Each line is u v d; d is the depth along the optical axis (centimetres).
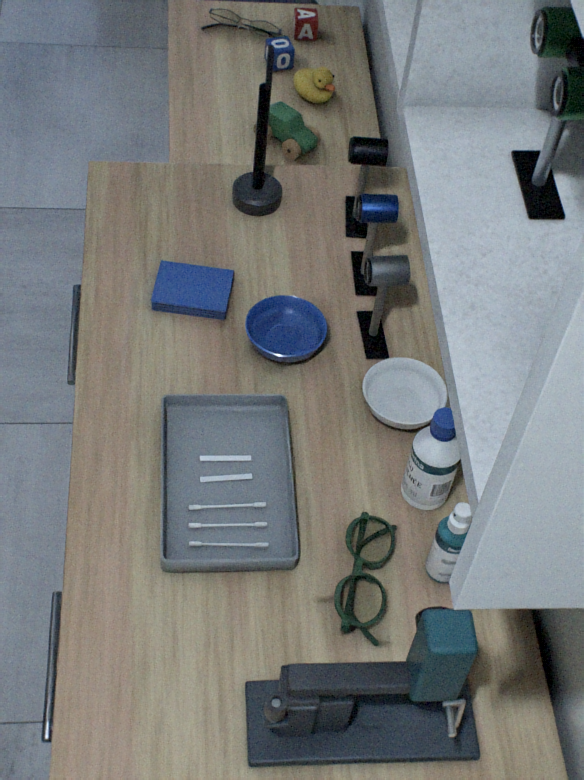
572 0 52.1
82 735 101.9
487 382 72.9
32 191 266.2
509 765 103.4
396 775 102.0
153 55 300.3
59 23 305.1
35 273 250.9
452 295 77.3
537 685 108.2
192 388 126.2
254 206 142.2
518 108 89.9
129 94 290.0
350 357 130.7
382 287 126.1
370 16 209.0
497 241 80.8
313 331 131.3
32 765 186.4
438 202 82.7
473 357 74.1
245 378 127.6
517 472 54.5
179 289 132.8
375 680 96.7
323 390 127.5
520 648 110.4
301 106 194.9
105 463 119.4
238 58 201.4
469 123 88.4
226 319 132.7
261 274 137.5
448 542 108.2
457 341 74.8
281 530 115.8
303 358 127.7
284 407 123.0
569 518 58.0
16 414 227.7
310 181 148.1
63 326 242.4
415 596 112.8
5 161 271.5
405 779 101.9
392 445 123.7
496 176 84.9
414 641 95.3
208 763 101.3
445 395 124.8
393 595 112.7
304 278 137.6
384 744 102.6
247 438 122.3
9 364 235.2
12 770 185.7
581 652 103.1
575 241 81.4
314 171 149.3
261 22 208.3
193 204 143.8
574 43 76.5
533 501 56.5
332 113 194.5
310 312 131.8
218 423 123.2
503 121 88.8
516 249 80.4
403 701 105.1
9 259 252.7
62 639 107.2
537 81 88.1
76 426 121.9
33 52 296.9
